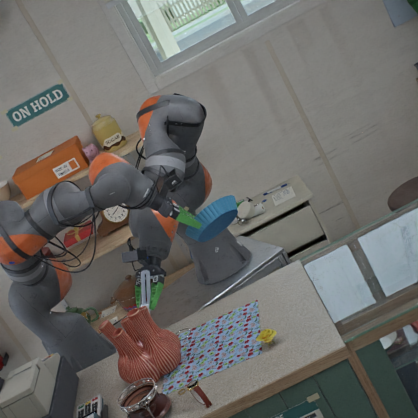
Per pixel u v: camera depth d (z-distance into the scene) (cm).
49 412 212.0
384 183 371.0
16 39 335.4
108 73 343.3
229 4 346.3
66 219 223.5
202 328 236.1
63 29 335.8
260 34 343.1
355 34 347.5
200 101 350.9
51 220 226.0
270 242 339.5
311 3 340.9
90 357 272.1
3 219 230.8
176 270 375.3
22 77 340.6
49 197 224.9
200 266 295.2
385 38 349.2
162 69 349.3
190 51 350.6
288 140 360.2
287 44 346.2
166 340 221.8
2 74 339.5
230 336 222.6
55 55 338.9
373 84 355.4
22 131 348.1
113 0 331.3
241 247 297.6
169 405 201.9
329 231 376.3
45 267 255.5
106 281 374.3
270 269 290.3
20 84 341.5
